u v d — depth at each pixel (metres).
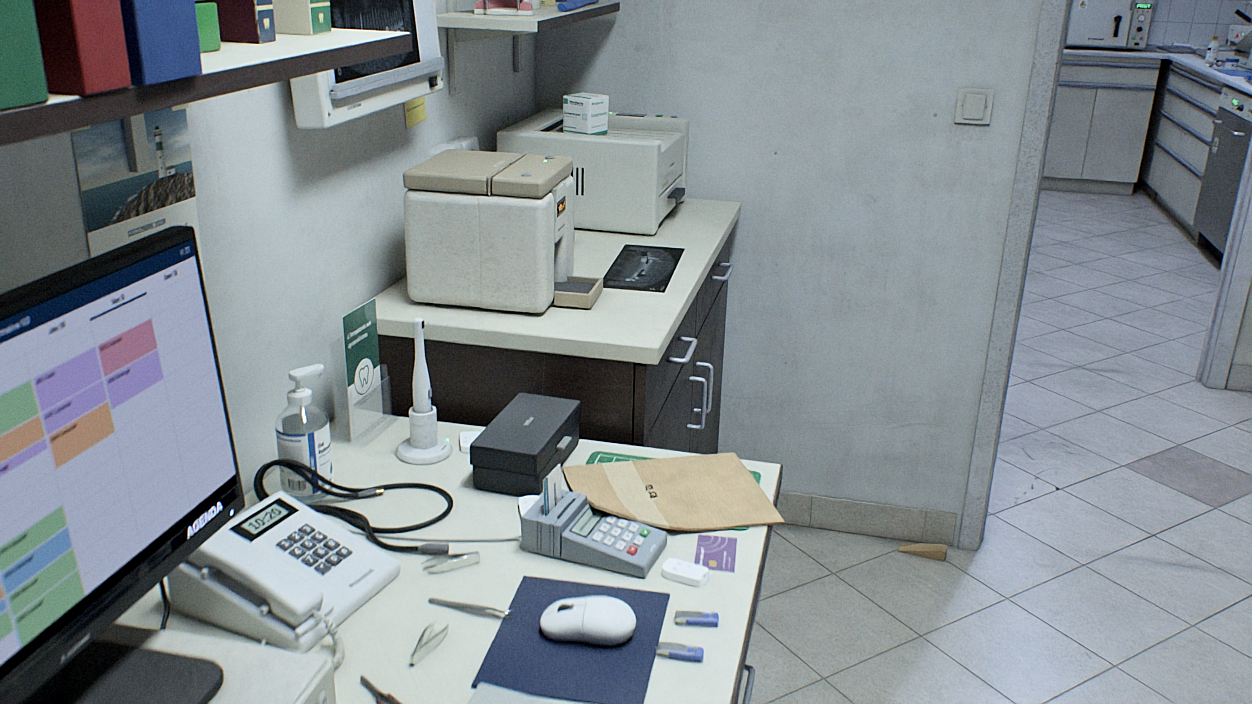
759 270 2.729
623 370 1.735
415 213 1.789
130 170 1.240
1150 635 2.524
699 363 2.298
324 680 1.048
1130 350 4.294
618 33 2.603
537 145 2.303
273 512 1.374
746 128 2.613
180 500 1.048
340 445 1.704
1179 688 2.347
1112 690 2.334
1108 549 2.877
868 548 2.848
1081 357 4.206
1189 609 2.627
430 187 1.772
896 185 2.581
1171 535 2.954
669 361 1.925
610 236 2.312
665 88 2.624
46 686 0.955
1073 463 3.347
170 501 1.033
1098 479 3.251
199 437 1.074
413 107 1.985
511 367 1.778
